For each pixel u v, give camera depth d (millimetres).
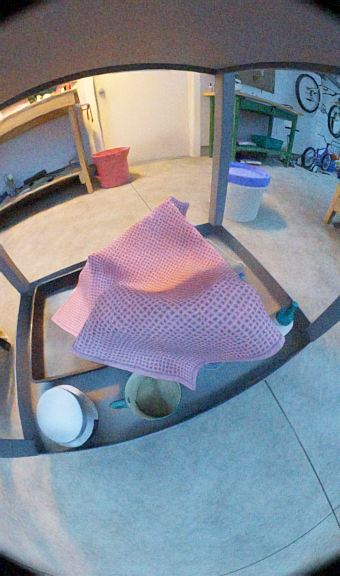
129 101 1220
